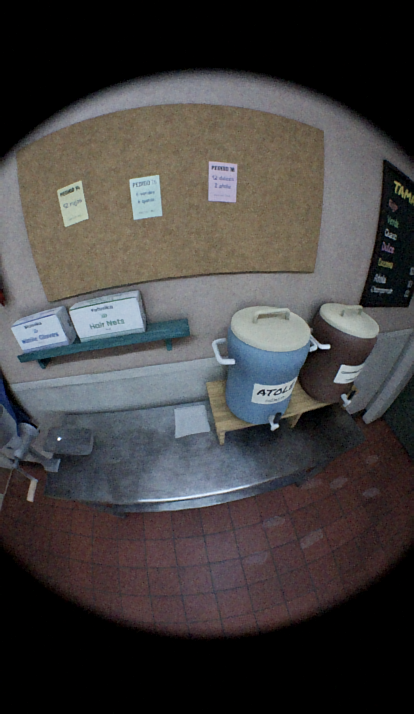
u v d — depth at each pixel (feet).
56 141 0.658
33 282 1.397
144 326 1.786
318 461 1.938
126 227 1.332
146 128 0.821
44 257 1.270
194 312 1.996
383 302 2.322
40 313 1.518
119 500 1.667
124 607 1.505
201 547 2.801
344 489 3.386
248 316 1.711
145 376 2.412
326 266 1.873
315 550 2.410
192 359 2.375
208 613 1.573
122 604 1.556
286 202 1.376
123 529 3.010
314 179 1.224
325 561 2.138
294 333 1.471
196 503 3.091
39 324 1.462
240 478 1.901
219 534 3.028
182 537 2.980
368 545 2.071
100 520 3.090
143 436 2.369
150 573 2.263
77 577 1.813
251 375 1.607
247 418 1.955
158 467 2.030
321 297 2.128
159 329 1.855
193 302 1.925
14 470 3.546
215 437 2.352
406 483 2.874
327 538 2.556
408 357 3.212
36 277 1.380
